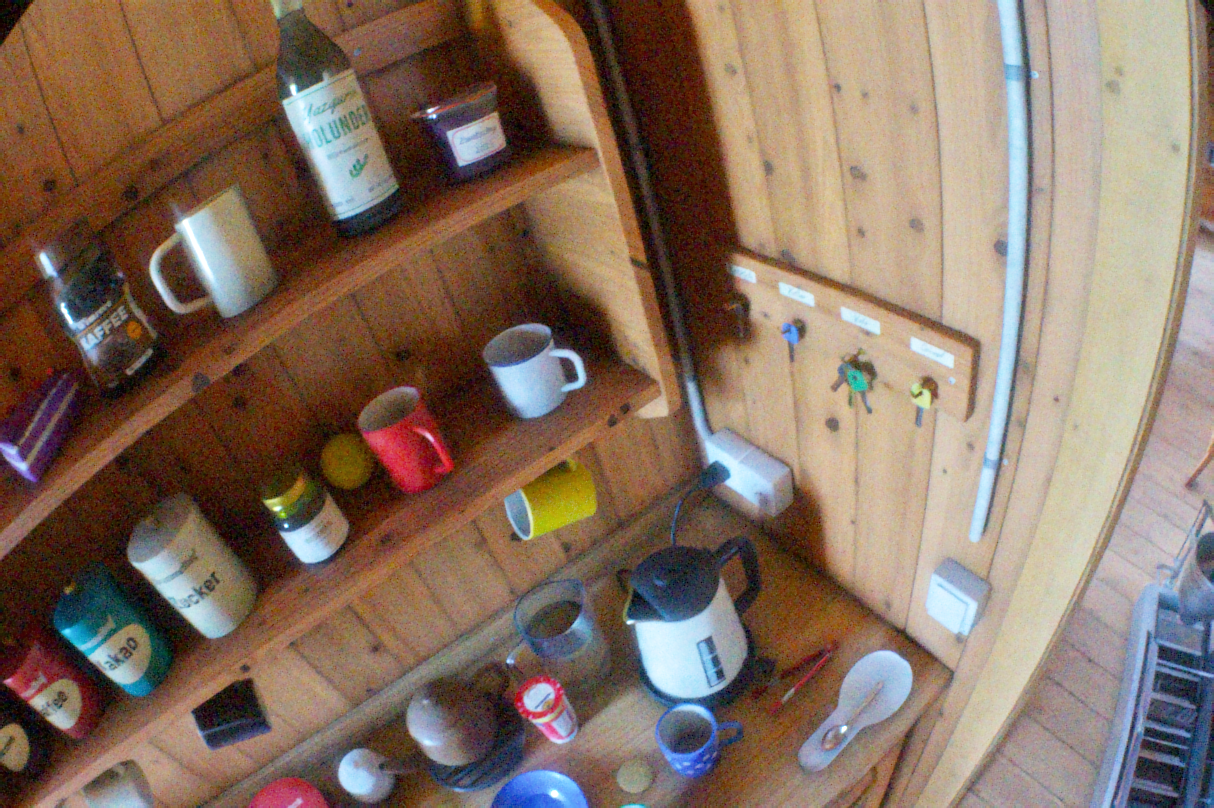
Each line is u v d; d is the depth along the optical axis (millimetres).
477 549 996
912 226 531
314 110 473
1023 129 361
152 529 567
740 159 670
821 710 873
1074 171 357
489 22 577
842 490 874
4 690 492
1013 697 721
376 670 984
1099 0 240
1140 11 219
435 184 627
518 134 682
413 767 861
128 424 431
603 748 916
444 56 635
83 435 447
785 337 735
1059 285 427
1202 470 1714
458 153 572
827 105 524
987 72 368
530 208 774
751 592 969
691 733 896
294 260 580
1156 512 1799
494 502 697
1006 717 756
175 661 604
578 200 664
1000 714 764
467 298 805
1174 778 1122
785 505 990
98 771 512
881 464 768
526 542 1048
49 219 439
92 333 431
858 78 474
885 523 825
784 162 618
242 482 727
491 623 1065
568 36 500
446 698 875
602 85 763
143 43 425
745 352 892
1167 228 299
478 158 580
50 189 433
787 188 639
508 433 753
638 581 858
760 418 956
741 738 843
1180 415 2054
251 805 846
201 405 655
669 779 855
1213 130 3396
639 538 1176
